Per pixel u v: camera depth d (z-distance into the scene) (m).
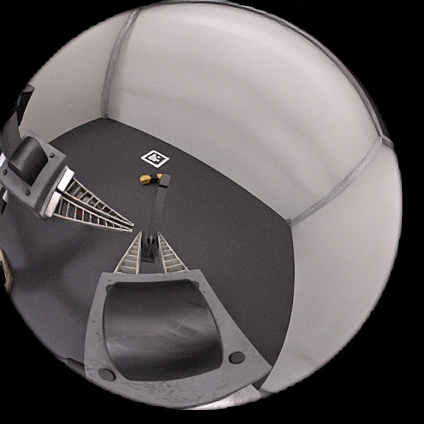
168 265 0.113
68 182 0.086
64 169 0.083
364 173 0.178
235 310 0.267
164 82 0.370
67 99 0.229
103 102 0.465
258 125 0.398
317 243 0.400
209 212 0.443
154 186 0.413
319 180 0.409
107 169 0.370
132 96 0.447
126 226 0.141
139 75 0.347
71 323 0.084
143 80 0.370
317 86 0.144
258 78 0.255
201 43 0.188
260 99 0.318
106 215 0.124
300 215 0.581
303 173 0.437
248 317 0.259
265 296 0.321
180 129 0.534
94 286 0.181
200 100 0.404
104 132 0.477
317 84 0.137
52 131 0.269
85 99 0.340
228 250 0.382
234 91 0.333
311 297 0.264
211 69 0.285
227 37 0.138
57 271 0.143
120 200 0.333
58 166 0.067
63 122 0.308
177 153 0.581
